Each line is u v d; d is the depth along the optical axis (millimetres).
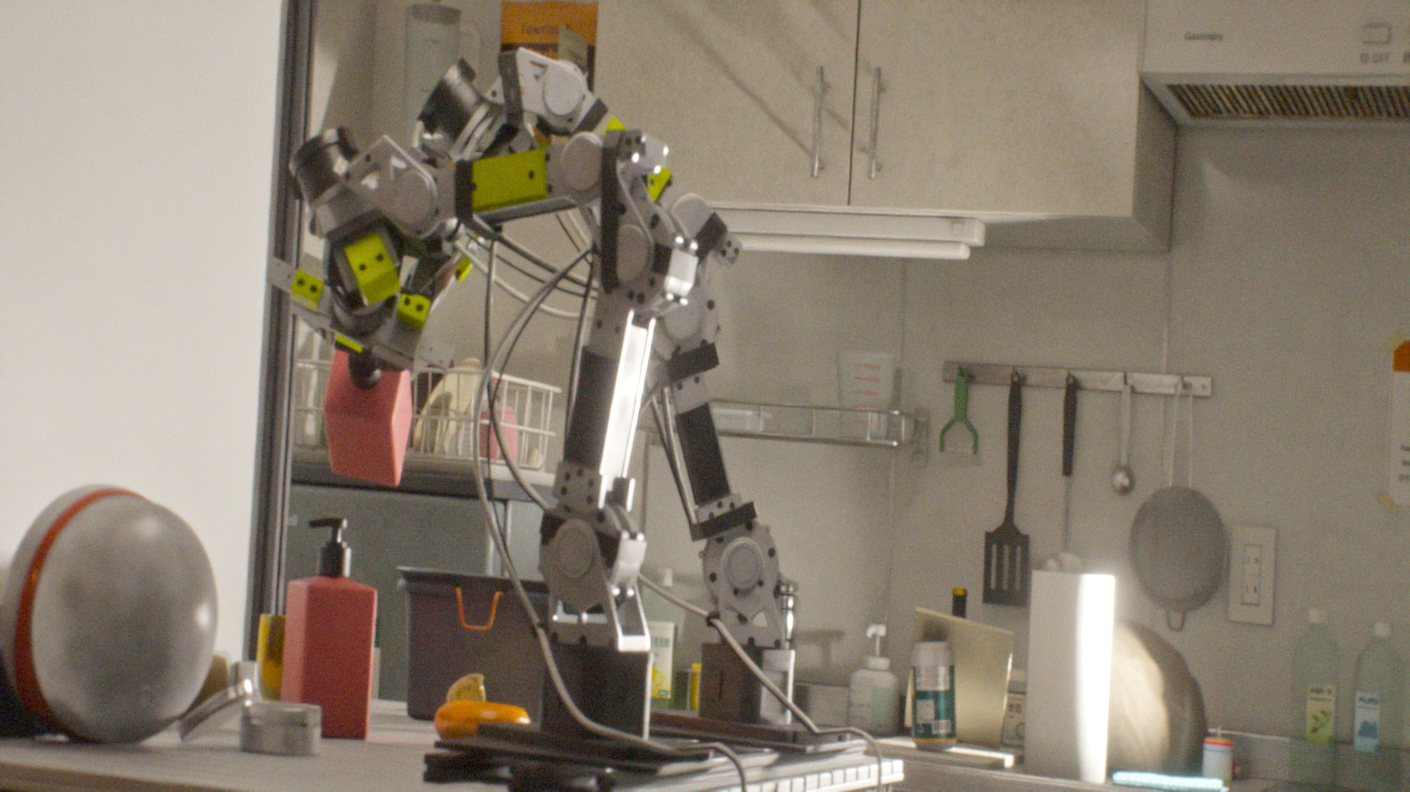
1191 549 3972
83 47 2896
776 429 4218
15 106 2783
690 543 4260
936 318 4134
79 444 2915
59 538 2286
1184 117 3933
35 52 2813
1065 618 3477
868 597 4147
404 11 4508
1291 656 3912
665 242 2323
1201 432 3977
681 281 2349
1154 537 3991
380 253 2426
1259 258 3961
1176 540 3981
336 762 2350
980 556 4087
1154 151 3833
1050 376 4057
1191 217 4001
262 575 3289
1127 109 3697
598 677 2305
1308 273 3935
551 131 2767
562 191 2362
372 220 2435
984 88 3772
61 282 2872
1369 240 3907
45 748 2264
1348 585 3889
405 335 2554
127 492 2345
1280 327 3944
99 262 2939
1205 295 3986
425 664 2944
